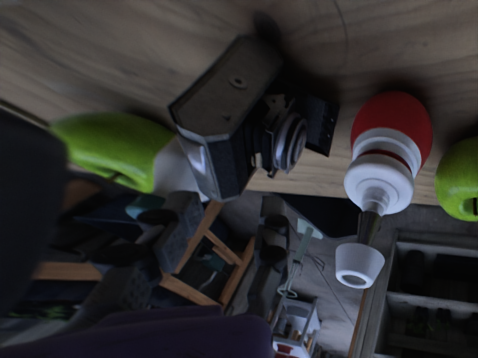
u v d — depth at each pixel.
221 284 2.332
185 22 0.252
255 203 2.029
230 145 0.196
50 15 0.290
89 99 0.348
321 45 0.236
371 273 0.175
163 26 0.261
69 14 0.283
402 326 1.988
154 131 0.327
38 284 1.728
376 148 0.213
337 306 3.707
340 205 1.334
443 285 2.129
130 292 0.114
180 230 0.142
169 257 0.133
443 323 1.929
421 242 1.889
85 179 2.178
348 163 0.339
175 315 0.096
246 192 1.937
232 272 2.387
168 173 0.260
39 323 2.317
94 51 0.300
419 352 1.883
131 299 0.114
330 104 0.245
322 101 0.251
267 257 0.134
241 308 2.193
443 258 1.869
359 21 0.217
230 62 0.219
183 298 1.824
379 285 2.181
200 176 0.212
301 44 0.238
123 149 0.307
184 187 0.263
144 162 0.315
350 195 0.229
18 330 2.285
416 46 0.223
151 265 0.126
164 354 0.083
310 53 0.242
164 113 0.334
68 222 2.404
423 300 1.656
